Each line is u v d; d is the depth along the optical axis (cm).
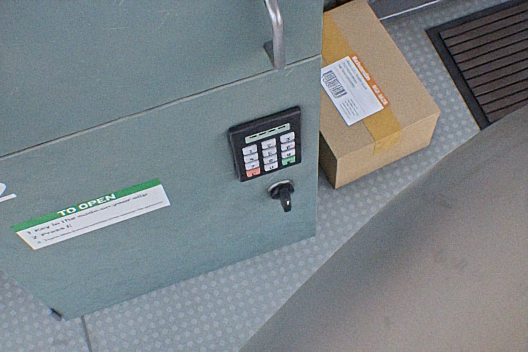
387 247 15.7
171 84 72.0
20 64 62.0
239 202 103.0
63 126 72.2
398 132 127.7
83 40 62.0
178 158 85.8
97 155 79.2
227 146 87.2
